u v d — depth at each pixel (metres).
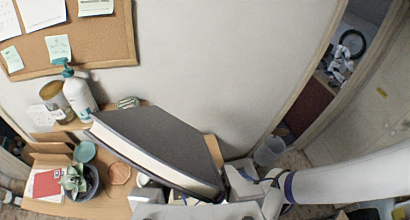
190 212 0.058
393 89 0.574
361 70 0.794
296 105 1.747
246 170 0.985
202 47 0.379
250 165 1.019
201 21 0.326
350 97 0.958
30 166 0.814
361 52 1.904
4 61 0.181
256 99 0.604
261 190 0.076
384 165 0.117
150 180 0.089
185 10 0.297
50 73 0.273
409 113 0.446
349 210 0.961
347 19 2.046
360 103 0.895
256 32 0.378
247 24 0.355
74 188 0.307
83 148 0.483
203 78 0.458
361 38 1.901
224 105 0.579
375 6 0.820
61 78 0.311
